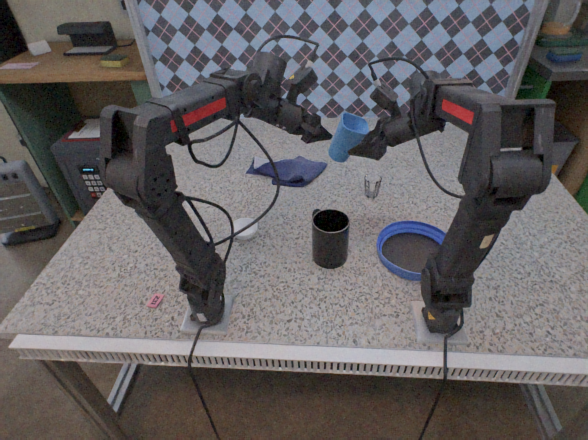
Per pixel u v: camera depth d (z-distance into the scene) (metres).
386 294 0.812
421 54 1.324
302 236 0.966
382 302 0.796
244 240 0.963
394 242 0.930
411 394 1.369
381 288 0.825
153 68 1.413
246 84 0.627
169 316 0.791
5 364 1.531
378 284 0.834
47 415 1.366
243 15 1.285
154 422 1.331
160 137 0.481
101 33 1.670
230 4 1.267
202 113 0.562
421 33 1.281
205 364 0.750
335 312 0.782
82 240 0.990
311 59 0.733
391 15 1.253
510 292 0.803
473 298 0.795
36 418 1.360
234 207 1.072
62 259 0.937
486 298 0.793
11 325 0.791
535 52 1.484
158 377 1.459
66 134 1.892
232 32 1.323
